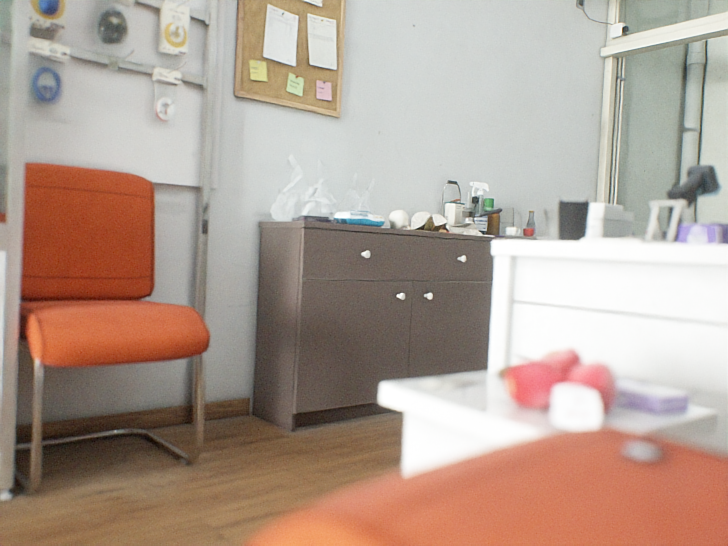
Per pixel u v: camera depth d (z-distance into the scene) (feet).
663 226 15.875
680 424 3.399
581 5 13.073
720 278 4.601
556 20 12.603
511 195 12.019
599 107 13.750
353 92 9.522
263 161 8.622
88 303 6.248
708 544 1.534
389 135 10.017
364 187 9.757
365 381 8.595
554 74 12.661
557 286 5.618
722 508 1.761
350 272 8.327
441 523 1.567
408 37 10.155
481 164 11.432
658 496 1.810
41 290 6.573
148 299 7.728
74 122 7.025
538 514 1.634
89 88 7.104
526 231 10.922
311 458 7.004
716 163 15.733
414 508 1.643
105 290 6.982
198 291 7.962
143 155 7.526
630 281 5.112
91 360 5.579
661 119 15.506
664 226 15.908
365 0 9.567
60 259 6.693
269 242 8.414
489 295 10.133
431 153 10.623
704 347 4.675
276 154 8.744
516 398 3.485
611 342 5.225
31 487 5.505
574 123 13.192
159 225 7.763
